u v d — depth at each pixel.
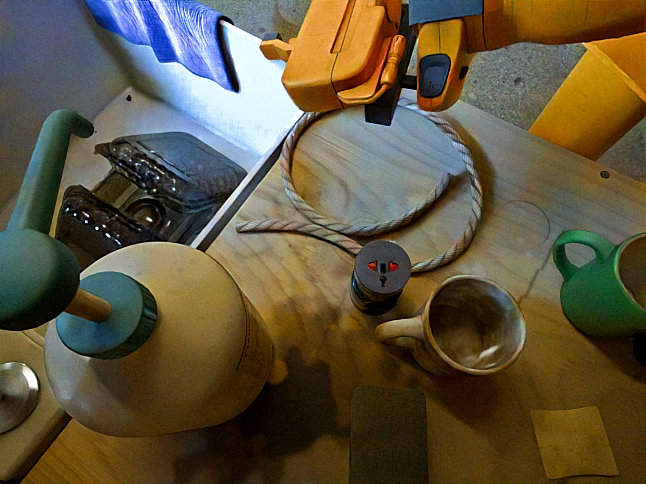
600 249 0.372
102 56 0.902
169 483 0.383
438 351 0.330
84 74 0.887
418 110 0.522
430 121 0.526
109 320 0.220
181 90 0.887
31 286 0.154
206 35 0.666
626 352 0.421
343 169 0.502
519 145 0.511
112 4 0.752
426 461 0.358
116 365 0.236
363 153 0.510
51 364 0.253
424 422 0.369
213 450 0.392
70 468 0.389
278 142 0.564
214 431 0.398
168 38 0.753
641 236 0.364
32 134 0.855
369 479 0.354
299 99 0.347
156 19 0.721
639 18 0.270
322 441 0.394
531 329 0.430
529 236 0.467
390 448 0.362
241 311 0.281
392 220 0.465
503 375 0.414
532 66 1.703
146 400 0.242
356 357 0.421
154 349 0.240
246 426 0.399
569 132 0.864
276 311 0.439
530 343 0.425
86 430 0.400
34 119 0.845
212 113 0.890
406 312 0.437
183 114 0.961
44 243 0.162
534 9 0.285
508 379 0.412
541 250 0.461
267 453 0.391
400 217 0.465
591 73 0.764
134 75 0.957
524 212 0.478
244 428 0.398
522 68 1.700
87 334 0.217
